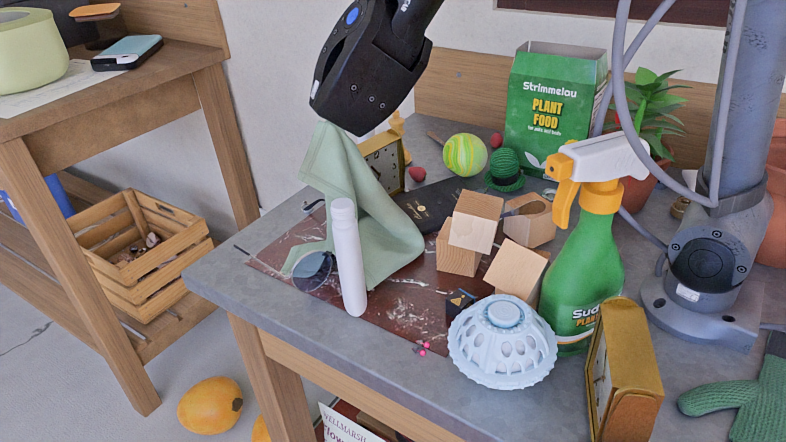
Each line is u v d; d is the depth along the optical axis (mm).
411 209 700
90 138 1120
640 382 368
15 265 1632
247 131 1401
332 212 502
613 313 424
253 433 1232
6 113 961
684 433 434
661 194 731
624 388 360
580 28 785
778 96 407
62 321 1412
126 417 1405
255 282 622
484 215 546
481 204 562
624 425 377
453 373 497
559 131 725
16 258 1662
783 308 543
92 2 1466
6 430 1394
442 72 937
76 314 1432
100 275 1368
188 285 653
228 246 685
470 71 904
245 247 681
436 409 469
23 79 1022
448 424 471
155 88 1212
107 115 1137
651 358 385
